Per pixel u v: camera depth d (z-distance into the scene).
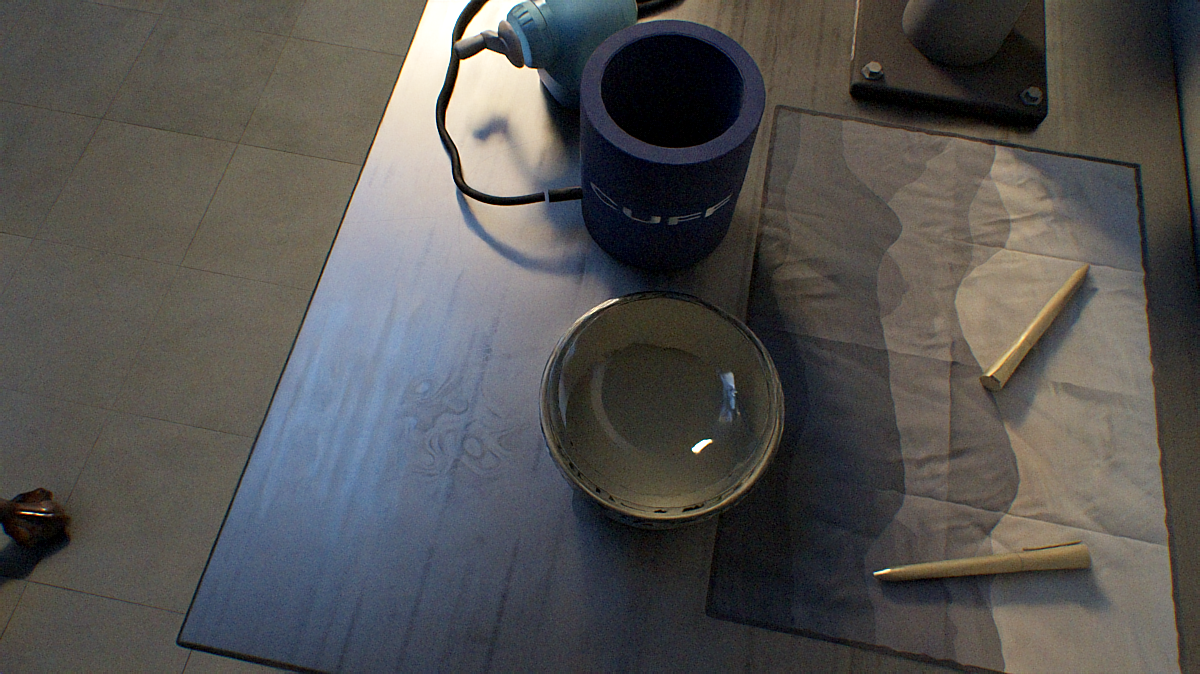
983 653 0.520
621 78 0.577
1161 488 0.566
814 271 0.634
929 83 0.694
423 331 0.609
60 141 1.771
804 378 0.596
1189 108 0.700
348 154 1.768
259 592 0.530
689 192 0.540
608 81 0.562
